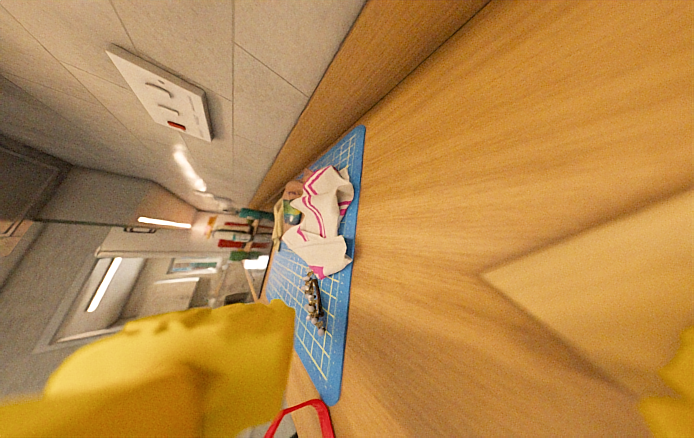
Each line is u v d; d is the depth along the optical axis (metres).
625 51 0.065
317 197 0.211
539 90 0.084
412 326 0.102
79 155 0.484
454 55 0.134
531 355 0.064
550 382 0.059
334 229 0.186
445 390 0.081
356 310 0.144
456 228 0.097
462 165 0.105
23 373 1.219
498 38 0.109
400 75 0.178
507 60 0.100
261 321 0.065
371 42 0.150
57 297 1.344
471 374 0.076
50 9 0.151
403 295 0.113
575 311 0.051
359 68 0.174
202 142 0.361
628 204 0.056
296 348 0.205
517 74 0.094
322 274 0.178
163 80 0.201
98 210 0.595
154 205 0.777
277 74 0.196
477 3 0.122
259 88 0.217
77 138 0.385
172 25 0.156
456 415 0.076
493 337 0.073
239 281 3.910
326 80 0.190
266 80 0.205
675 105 0.054
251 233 1.027
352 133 0.246
